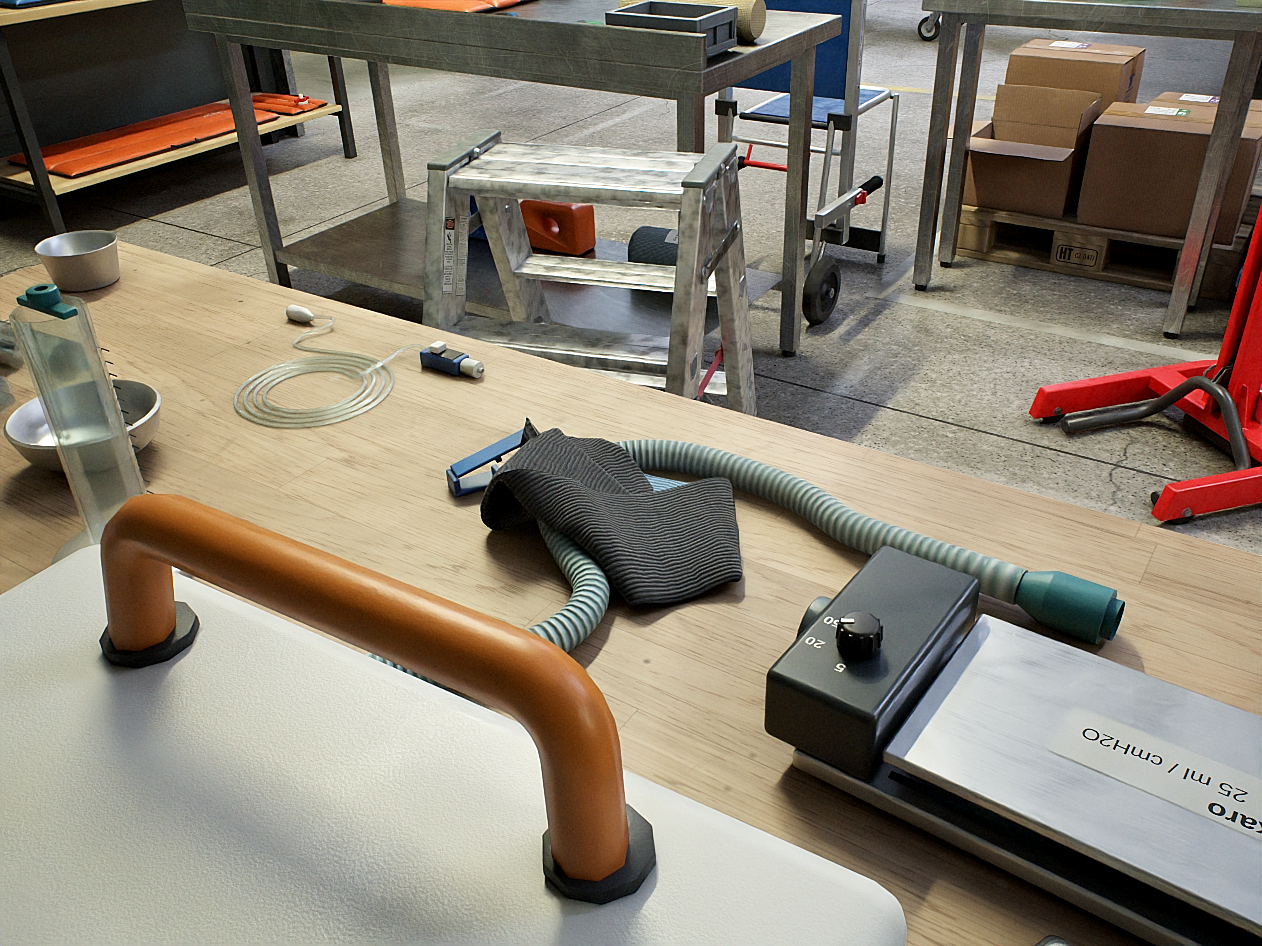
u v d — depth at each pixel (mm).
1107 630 519
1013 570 546
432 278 1668
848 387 2644
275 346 848
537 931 213
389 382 791
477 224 1827
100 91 4052
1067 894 404
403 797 243
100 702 271
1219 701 452
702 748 481
